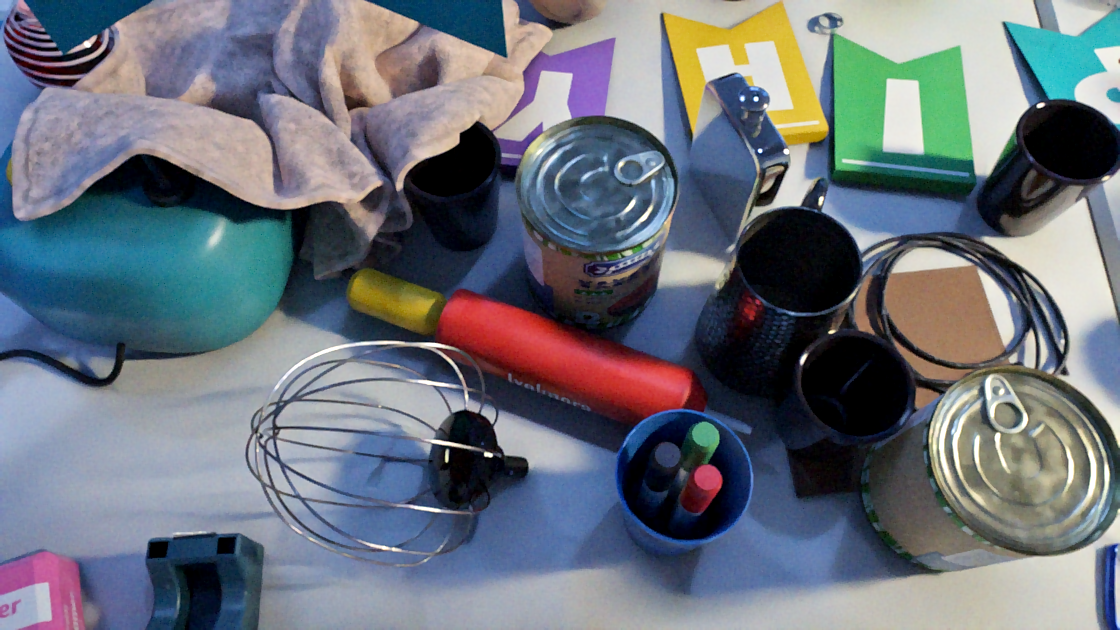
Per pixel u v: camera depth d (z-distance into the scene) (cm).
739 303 51.2
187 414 59.6
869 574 54.2
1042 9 73.8
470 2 18.2
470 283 63.4
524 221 53.6
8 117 70.6
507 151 66.4
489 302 57.7
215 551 51.2
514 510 56.4
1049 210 59.5
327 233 62.2
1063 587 53.7
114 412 59.8
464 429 52.8
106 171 51.1
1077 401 46.5
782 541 55.2
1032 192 58.3
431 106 59.0
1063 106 58.8
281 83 64.3
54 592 51.2
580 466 57.5
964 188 64.7
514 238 64.9
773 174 55.2
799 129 66.5
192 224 53.8
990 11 73.1
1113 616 52.4
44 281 53.7
